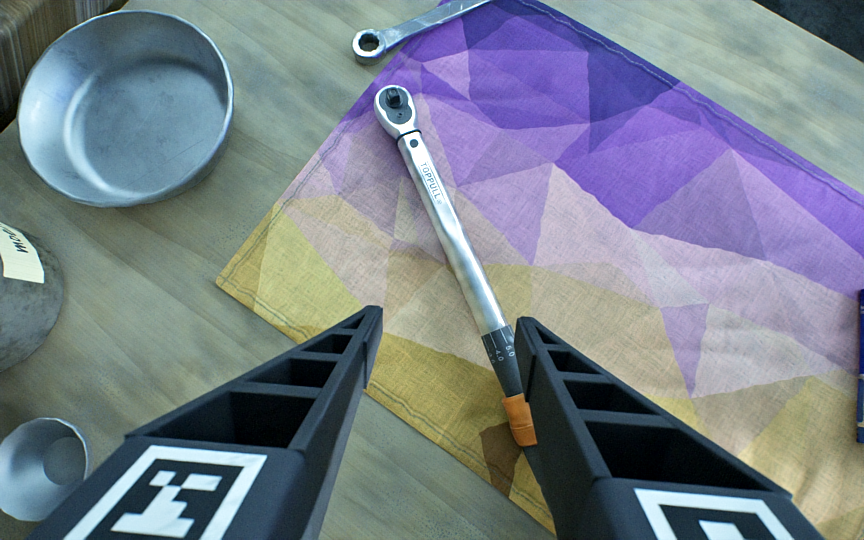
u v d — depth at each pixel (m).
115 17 0.244
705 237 0.252
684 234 0.252
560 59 0.274
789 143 0.263
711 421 0.232
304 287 0.248
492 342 0.220
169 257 0.253
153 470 0.059
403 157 0.248
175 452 0.062
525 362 0.112
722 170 0.259
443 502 0.228
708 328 0.241
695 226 0.253
